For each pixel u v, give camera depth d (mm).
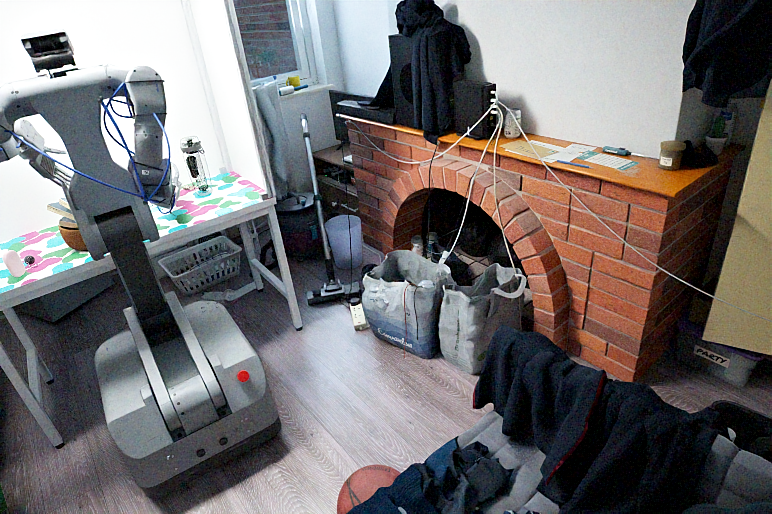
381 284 2147
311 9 3296
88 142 1438
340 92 3362
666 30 1490
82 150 1435
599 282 1811
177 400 1556
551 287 1902
